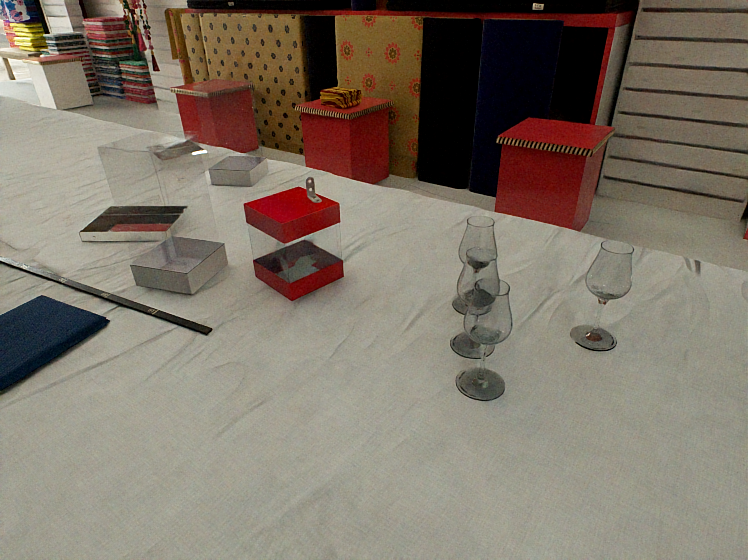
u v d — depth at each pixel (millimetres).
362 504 436
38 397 562
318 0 2020
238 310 702
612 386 557
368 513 429
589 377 573
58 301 718
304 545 407
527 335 639
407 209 997
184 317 690
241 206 1028
